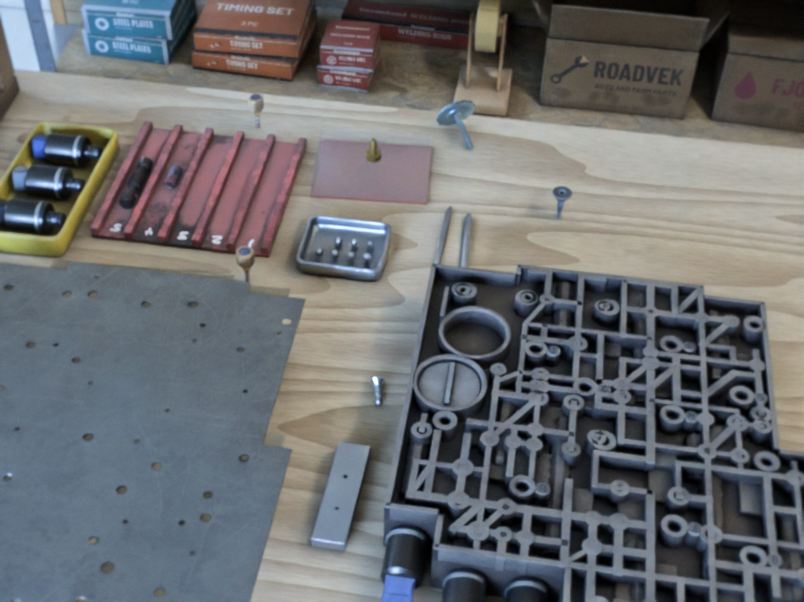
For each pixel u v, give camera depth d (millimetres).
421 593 731
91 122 1073
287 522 767
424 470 744
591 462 761
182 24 2560
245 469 748
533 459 752
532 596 698
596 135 1071
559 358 824
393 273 937
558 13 2239
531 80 2500
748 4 2411
